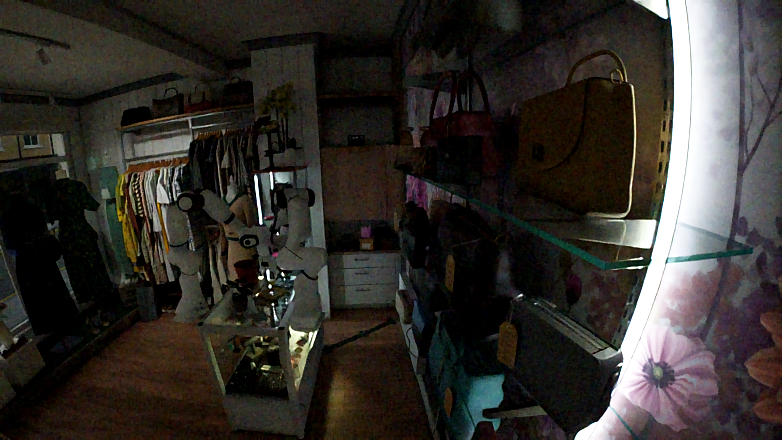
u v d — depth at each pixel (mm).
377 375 2264
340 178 2653
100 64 2005
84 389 1993
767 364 140
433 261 926
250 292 1633
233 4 1554
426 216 1201
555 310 458
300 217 1387
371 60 2710
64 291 2263
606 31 363
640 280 362
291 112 2467
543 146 377
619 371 314
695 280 266
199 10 1549
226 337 2837
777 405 112
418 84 1038
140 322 3091
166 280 2975
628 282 400
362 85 2799
